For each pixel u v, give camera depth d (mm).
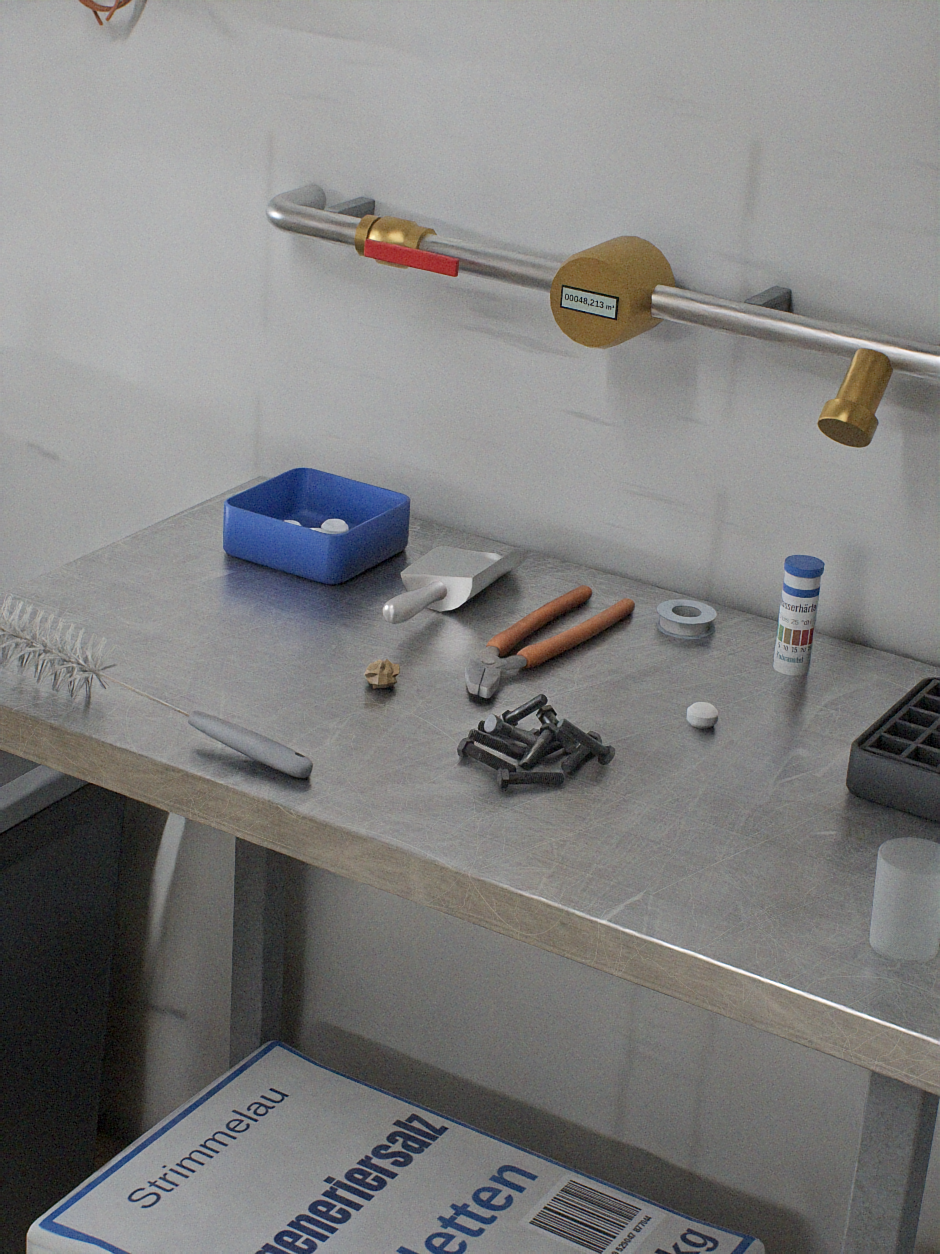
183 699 1913
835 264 2013
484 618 2097
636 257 2013
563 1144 2480
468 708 1931
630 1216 2283
